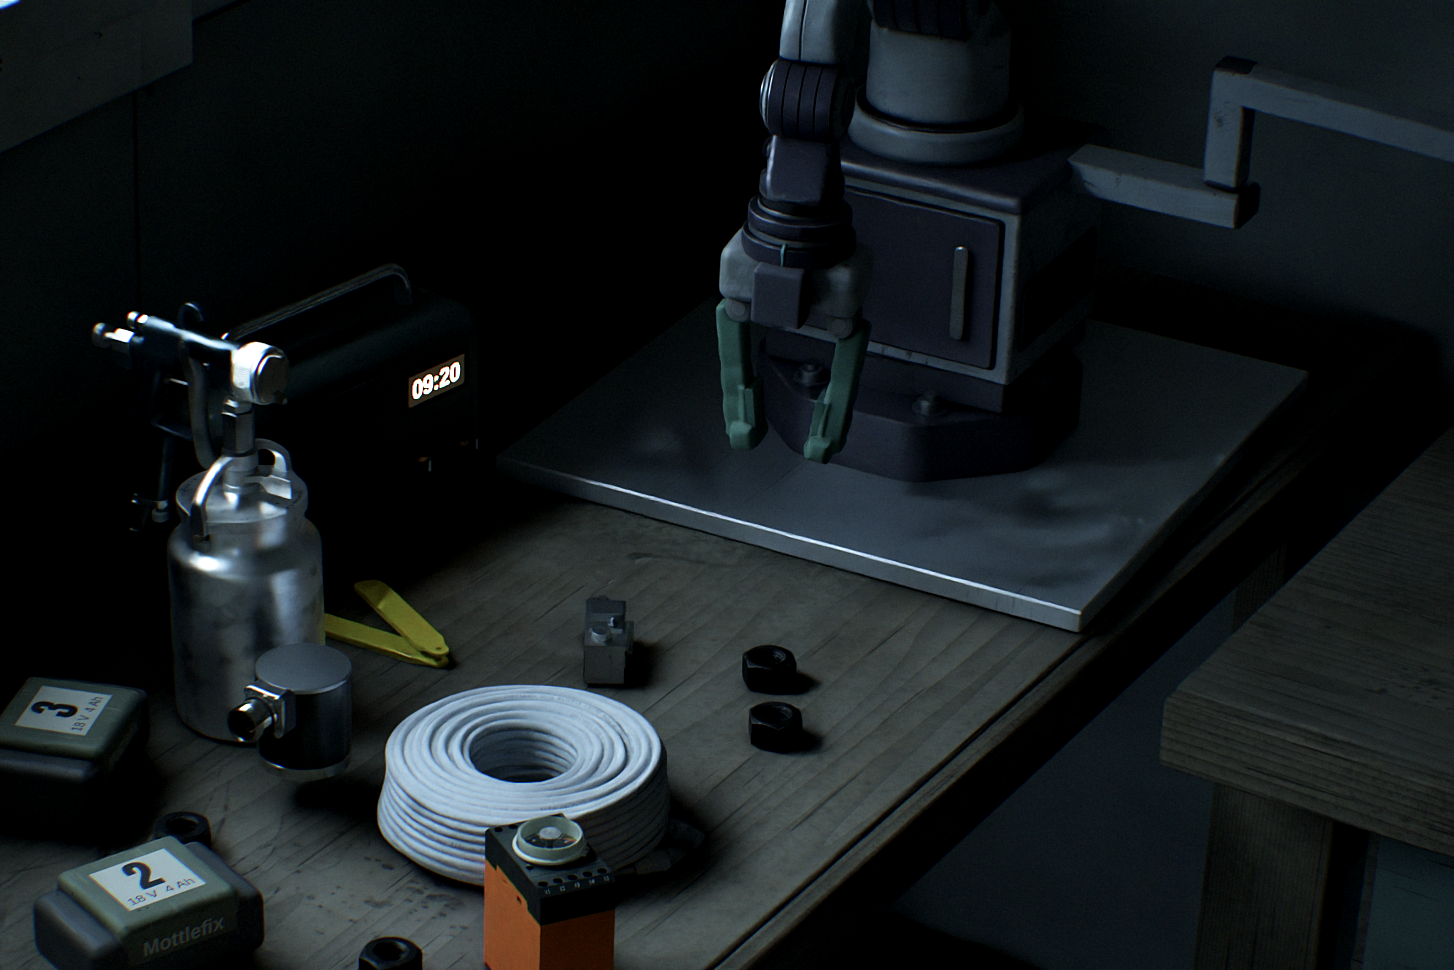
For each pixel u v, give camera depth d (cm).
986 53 271.7
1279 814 262.2
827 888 233.4
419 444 268.1
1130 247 324.3
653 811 233.5
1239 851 265.0
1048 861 352.1
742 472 278.2
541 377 295.5
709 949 226.8
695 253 317.6
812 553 269.7
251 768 242.9
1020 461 279.6
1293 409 295.5
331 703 234.9
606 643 252.7
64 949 217.4
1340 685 257.6
